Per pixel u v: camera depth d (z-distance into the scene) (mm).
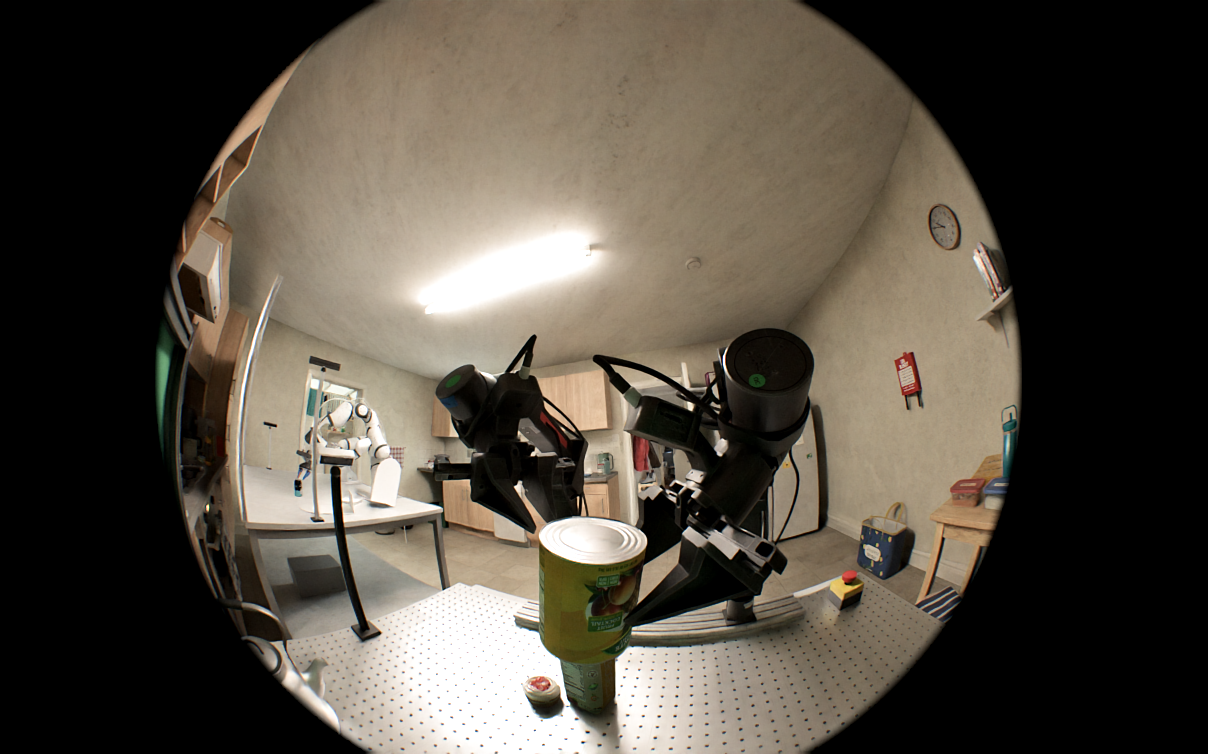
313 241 871
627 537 157
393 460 1304
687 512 166
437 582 1503
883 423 1054
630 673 264
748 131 650
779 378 124
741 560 97
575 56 415
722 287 1938
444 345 2746
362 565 1092
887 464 959
